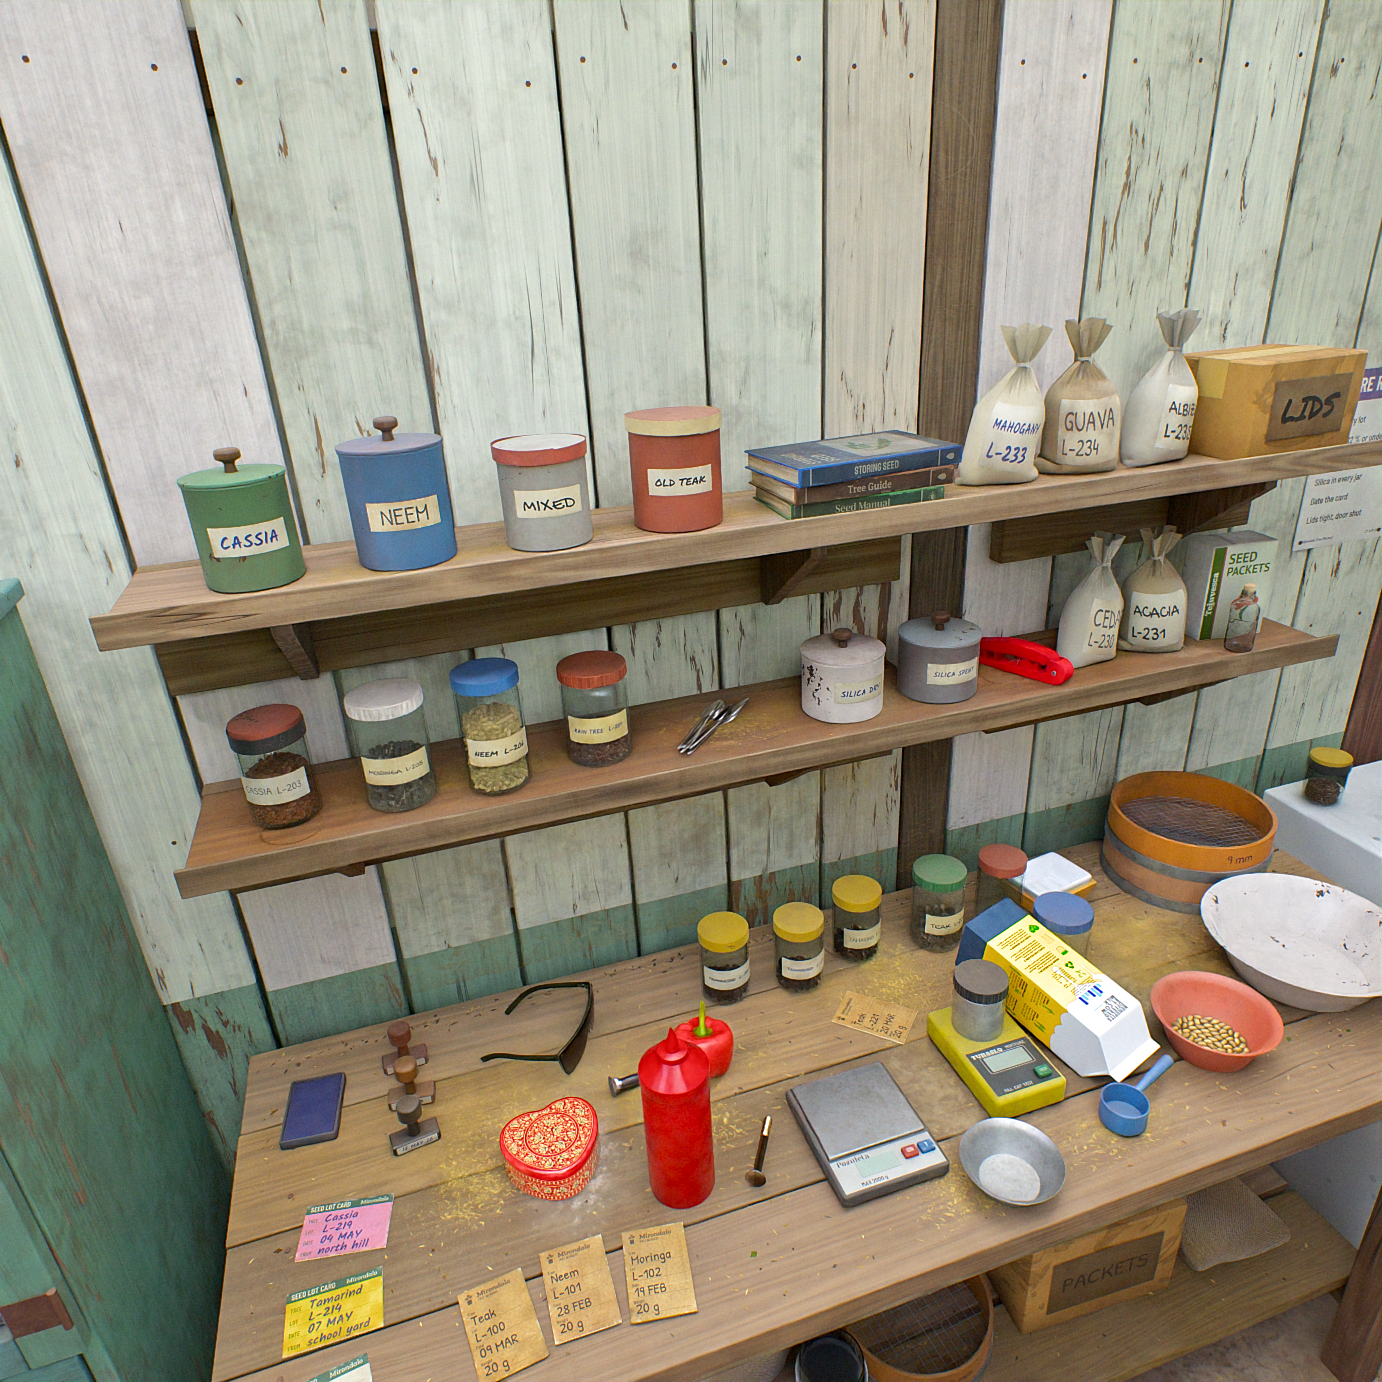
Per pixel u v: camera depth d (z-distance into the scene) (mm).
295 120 1010
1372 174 1448
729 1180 1160
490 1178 1179
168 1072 1284
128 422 1067
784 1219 1109
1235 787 1674
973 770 1656
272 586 1012
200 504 967
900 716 1322
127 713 1185
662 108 1114
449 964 1473
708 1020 1316
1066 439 1275
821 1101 1223
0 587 1027
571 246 1194
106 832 1233
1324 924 1483
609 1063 1336
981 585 1513
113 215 993
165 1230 1168
